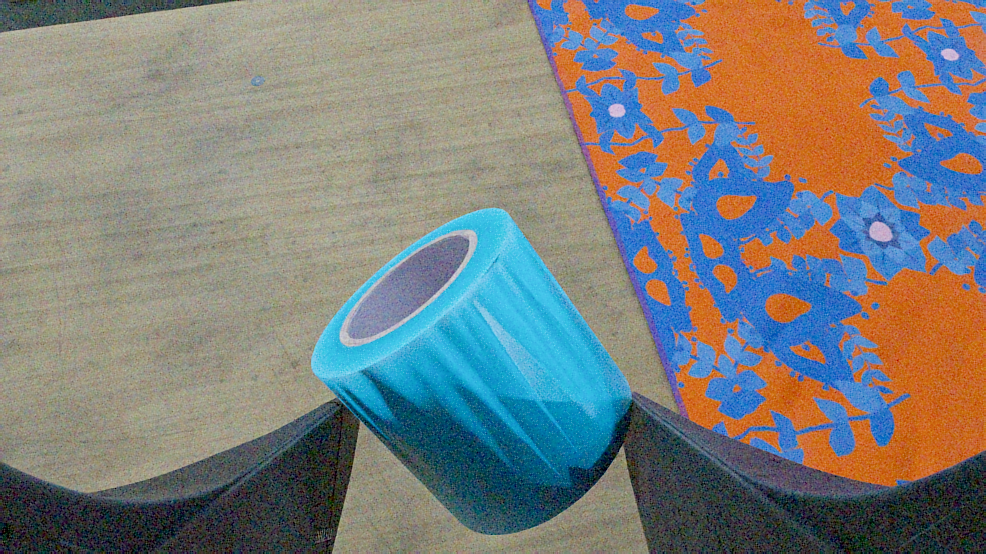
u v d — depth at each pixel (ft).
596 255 1.012
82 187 1.070
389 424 0.393
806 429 0.875
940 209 1.054
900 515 0.183
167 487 0.266
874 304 0.968
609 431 0.425
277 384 0.905
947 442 0.867
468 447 0.390
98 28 1.257
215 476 0.287
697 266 0.999
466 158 1.105
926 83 1.195
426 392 0.371
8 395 0.895
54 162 1.095
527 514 0.415
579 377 0.413
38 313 0.957
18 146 1.112
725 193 1.068
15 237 1.021
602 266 1.002
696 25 1.268
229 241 1.020
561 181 1.082
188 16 1.276
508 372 0.380
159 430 0.872
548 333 0.399
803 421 0.880
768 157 1.107
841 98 1.175
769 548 0.258
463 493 0.416
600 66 1.211
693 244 1.019
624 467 0.852
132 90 1.178
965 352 0.931
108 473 0.844
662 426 0.392
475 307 0.365
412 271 0.489
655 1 1.301
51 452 0.857
